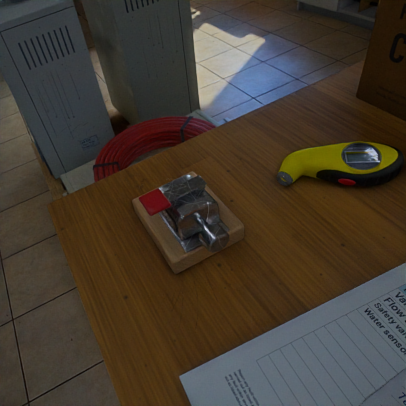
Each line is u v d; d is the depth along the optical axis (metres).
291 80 2.027
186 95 1.539
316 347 0.266
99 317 0.323
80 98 1.324
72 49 1.207
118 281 0.346
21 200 1.727
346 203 0.361
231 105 1.964
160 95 1.478
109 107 2.191
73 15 1.146
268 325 0.290
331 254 0.324
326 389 0.246
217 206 0.326
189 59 1.440
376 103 0.454
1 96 2.583
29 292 1.343
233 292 0.316
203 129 1.167
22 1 1.193
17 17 1.081
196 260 0.338
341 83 0.508
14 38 1.109
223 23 2.765
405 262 0.306
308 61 2.139
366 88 0.458
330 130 0.443
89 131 1.424
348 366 0.253
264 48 2.356
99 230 0.397
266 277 0.320
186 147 0.472
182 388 0.270
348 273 0.309
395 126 0.426
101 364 1.106
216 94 2.070
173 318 0.310
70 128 1.379
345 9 2.341
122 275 0.350
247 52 2.361
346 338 0.266
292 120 0.470
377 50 0.422
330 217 0.353
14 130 2.208
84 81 1.293
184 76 1.477
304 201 0.373
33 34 1.127
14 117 2.325
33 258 1.457
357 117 0.450
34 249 1.490
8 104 2.472
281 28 2.520
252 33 2.547
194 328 0.300
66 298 1.295
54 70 1.222
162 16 1.284
